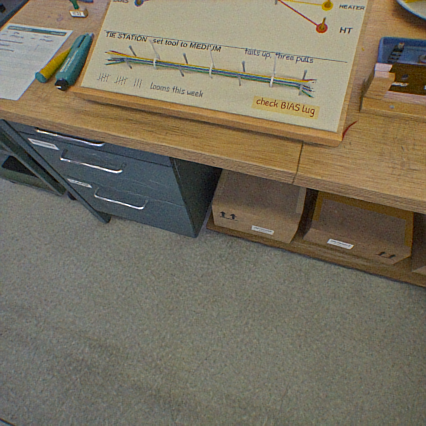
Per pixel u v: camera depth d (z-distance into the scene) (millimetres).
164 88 569
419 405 1046
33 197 1614
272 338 1186
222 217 1160
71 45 742
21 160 1132
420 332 1154
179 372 1154
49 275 1390
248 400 1091
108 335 1240
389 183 483
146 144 582
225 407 1087
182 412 1090
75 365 1195
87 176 986
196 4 590
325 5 538
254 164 525
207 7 584
